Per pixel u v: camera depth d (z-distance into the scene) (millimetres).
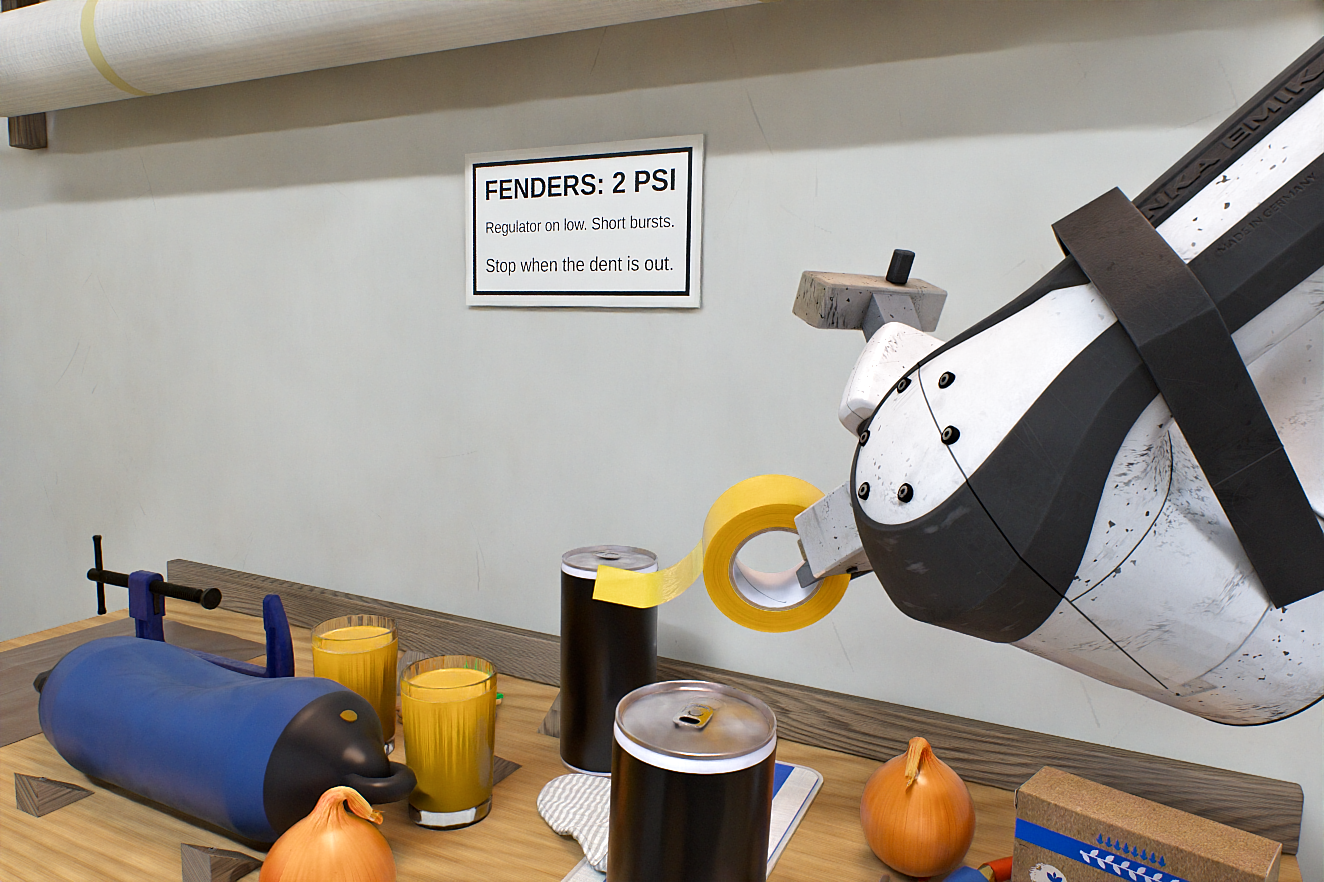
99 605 1018
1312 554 273
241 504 1228
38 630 1482
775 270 858
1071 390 256
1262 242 229
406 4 833
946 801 635
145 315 1282
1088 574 269
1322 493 297
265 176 1149
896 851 635
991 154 763
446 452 1058
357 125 1072
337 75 1079
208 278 1215
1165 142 705
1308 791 703
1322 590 280
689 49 876
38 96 1133
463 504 1054
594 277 938
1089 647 291
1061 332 268
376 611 1100
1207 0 684
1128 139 716
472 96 994
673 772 444
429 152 1028
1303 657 294
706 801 445
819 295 491
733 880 458
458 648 1047
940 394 289
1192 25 690
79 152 1315
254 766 636
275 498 1196
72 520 1409
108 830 698
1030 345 274
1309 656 294
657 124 898
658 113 897
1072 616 279
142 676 740
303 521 1177
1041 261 753
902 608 307
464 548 1060
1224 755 727
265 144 1143
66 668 751
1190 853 505
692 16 871
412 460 1083
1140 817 539
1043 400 260
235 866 637
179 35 967
